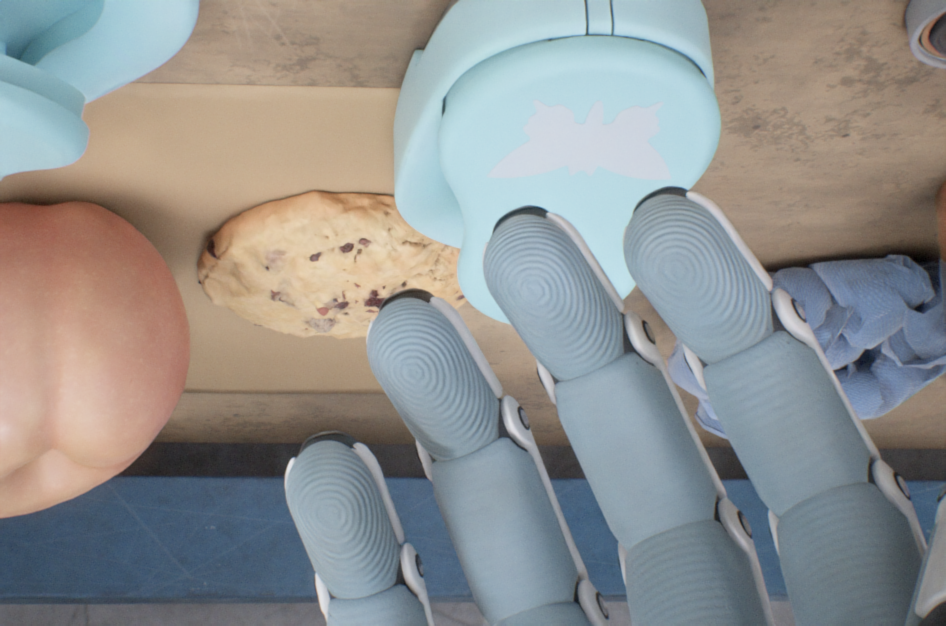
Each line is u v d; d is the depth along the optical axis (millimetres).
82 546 546
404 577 177
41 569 541
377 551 172
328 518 168
